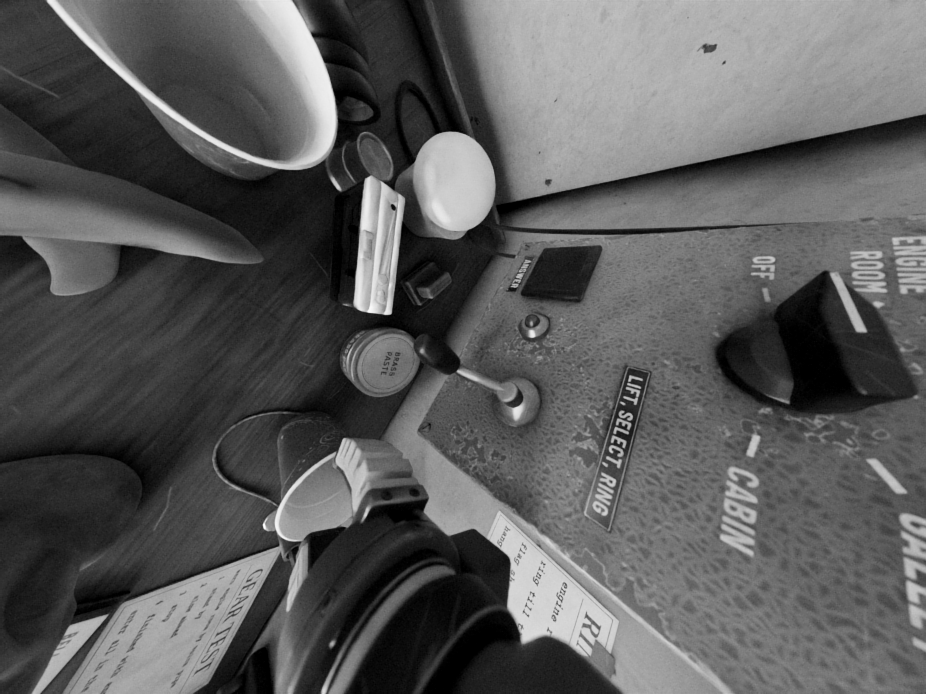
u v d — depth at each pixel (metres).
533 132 0.334
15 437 0.113
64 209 0.092
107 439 0.135
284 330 0.192
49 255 0.104
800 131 0.226
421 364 0.345
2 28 0.090
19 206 0.085
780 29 0.188
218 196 0.144
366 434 0.294
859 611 0.059
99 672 0.157
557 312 0.153
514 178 0.409
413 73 0.222
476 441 0.132
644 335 0.119
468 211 0.203
